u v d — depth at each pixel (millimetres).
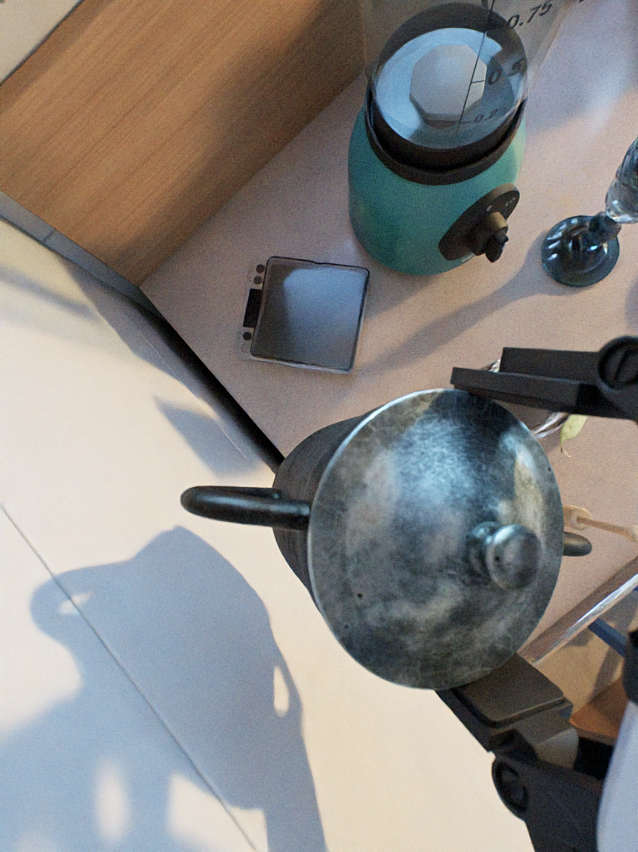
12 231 321
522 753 103
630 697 72
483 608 103
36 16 254
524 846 260
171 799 102
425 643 105
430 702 312
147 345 401
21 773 82
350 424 117
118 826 89
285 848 118
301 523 105
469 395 115
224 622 173
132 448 220
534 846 100
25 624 104
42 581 117
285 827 123
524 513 109
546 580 121
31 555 120
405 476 103
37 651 102
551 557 122
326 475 101
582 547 135
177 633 146
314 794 143
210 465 300
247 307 441
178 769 109
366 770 179
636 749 71
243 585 210
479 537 95
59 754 90
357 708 212
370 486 102
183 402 360
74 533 140
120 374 285
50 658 103
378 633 103
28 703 92
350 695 216
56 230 369
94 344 286
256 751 135
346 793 157
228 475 316
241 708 144
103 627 122
